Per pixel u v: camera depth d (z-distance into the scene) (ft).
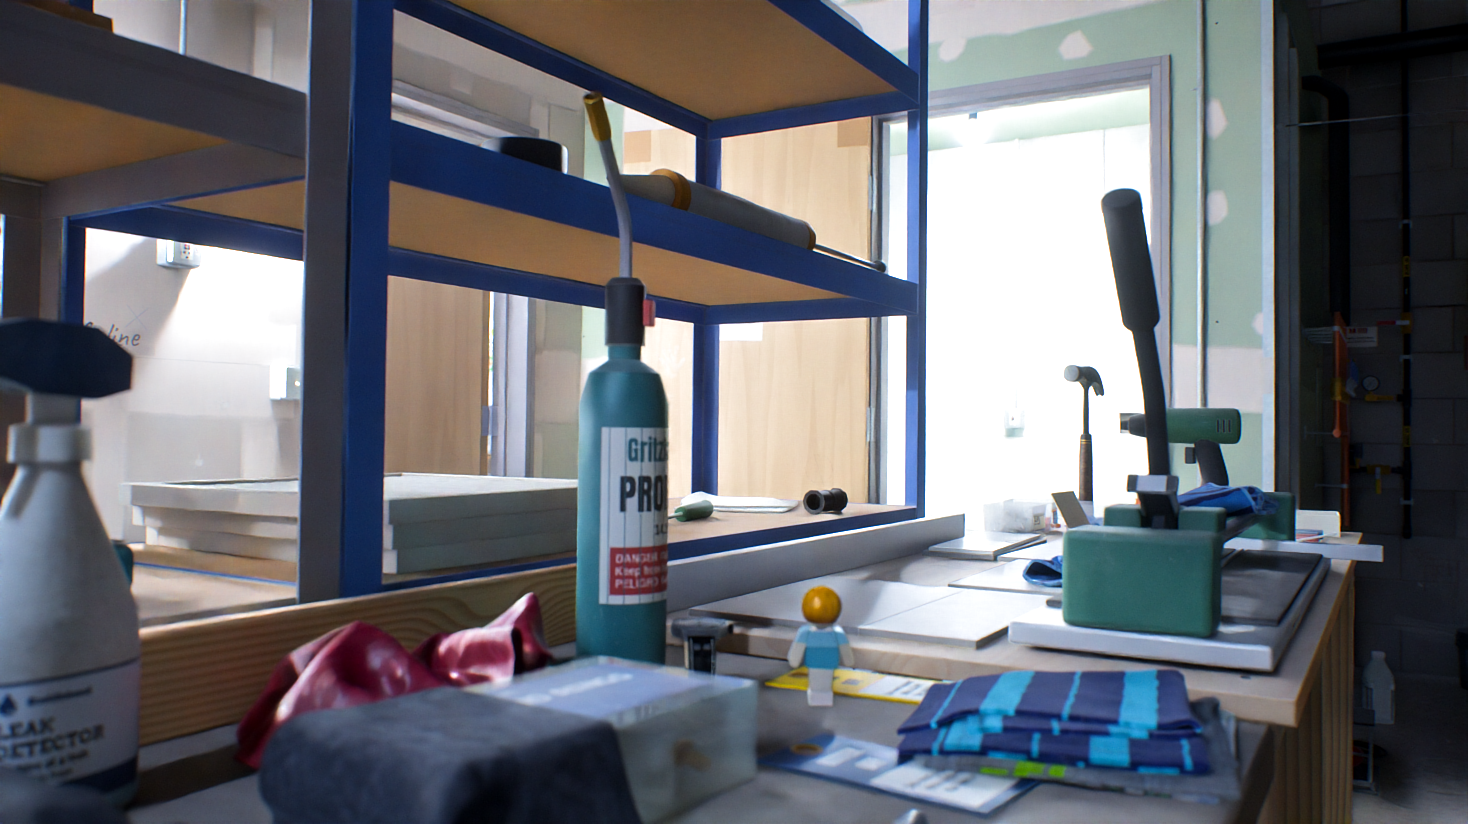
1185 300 10.666
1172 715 2.175
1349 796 6.929
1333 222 13.078
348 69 2.820
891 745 2.293
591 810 1.634
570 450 14.362
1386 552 16.127
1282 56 11.809
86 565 1.795
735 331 12.674
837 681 2.842
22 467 1.779
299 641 2.522
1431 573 15.825
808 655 2.613
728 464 12.661
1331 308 13.077
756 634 3.344
